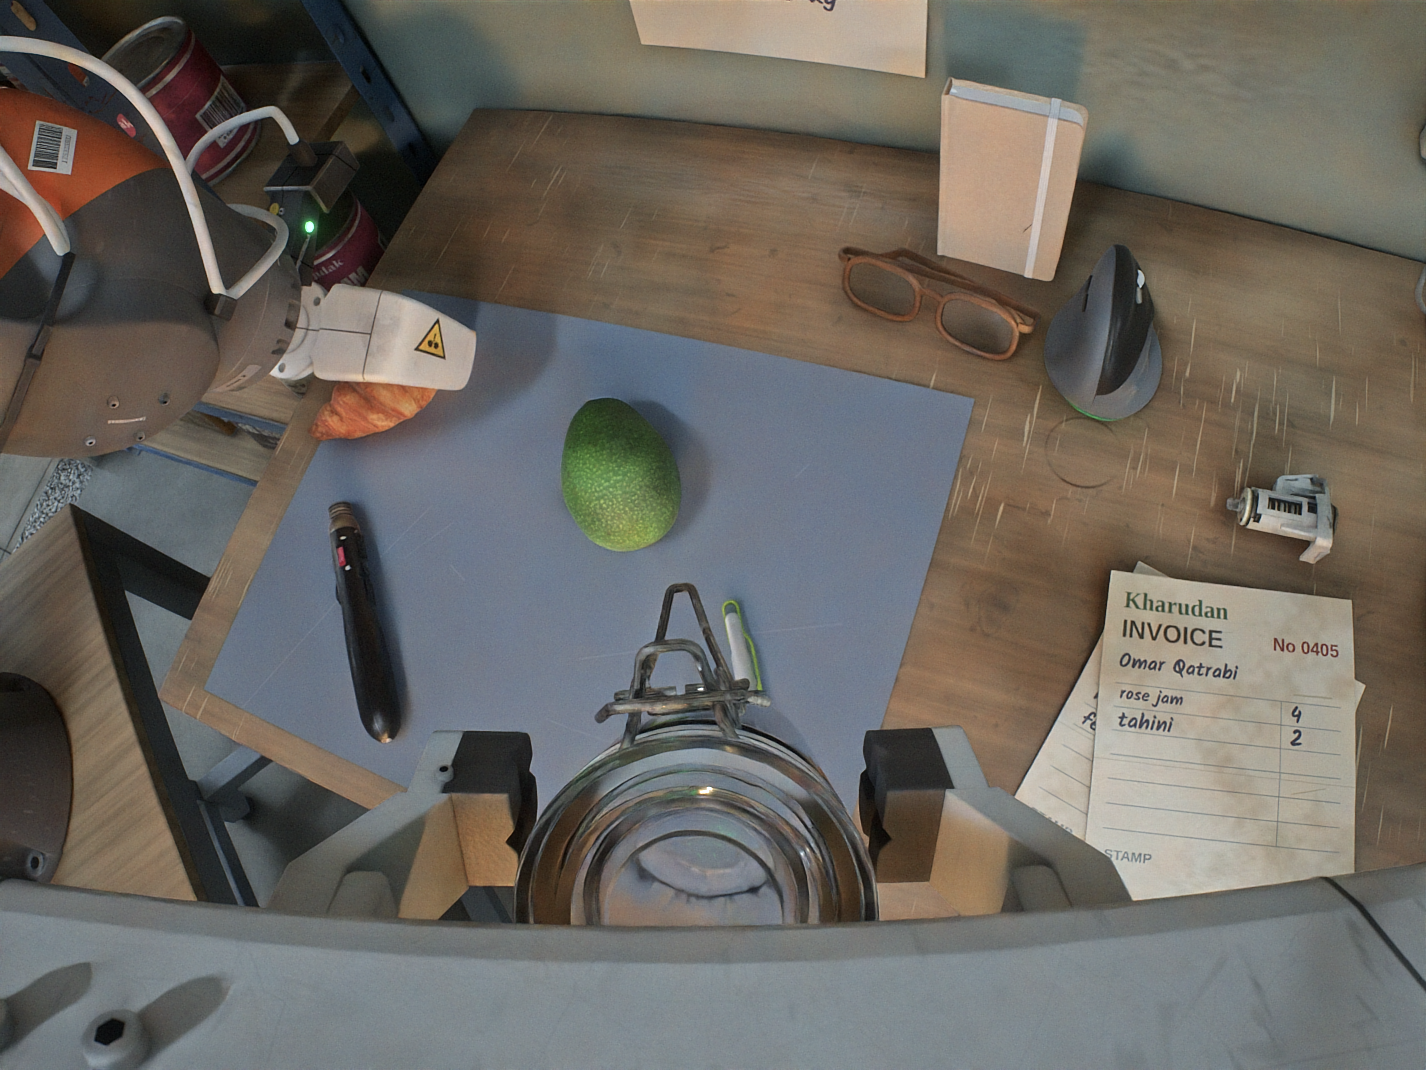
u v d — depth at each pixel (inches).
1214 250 21.36
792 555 20.68
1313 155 18.92
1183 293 21.09
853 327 22.65
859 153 24.83
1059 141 17.62
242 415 42.13
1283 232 21.13
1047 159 18.21
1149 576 18.49
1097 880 3.88
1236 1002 2.84
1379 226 19.81
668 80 25.44
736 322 23.44
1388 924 3.07
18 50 11.17
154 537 63.94
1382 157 18.01
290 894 3.85
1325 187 19.58
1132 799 17.01
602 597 21.28
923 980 3.08
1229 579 18.33
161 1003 2.89
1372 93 16.70
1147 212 22.19
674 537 21.46
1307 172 19.45
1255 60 17.37
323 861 4.07
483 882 4.94
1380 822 15.74
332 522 22.77
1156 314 21.03
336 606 22.76
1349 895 3.24
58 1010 2.81
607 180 26.42
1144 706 17.63
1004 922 3.35
